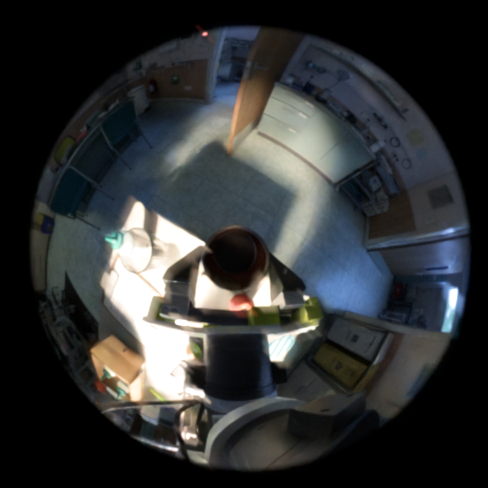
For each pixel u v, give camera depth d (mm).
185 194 1057
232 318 92
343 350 888
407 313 1265
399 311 1569
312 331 1226
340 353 821
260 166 1271
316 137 964
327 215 1426
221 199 1133
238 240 178
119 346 190
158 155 1004
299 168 1409
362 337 716
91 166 460
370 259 1643
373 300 1627
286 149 1392
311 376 812
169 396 216
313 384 710
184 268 104
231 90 1422
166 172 1022
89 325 509
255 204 1205
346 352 832
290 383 931
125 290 257
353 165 988
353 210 1615
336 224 1454
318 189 1442
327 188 1496
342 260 1423
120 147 755
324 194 1460
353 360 638
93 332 515
